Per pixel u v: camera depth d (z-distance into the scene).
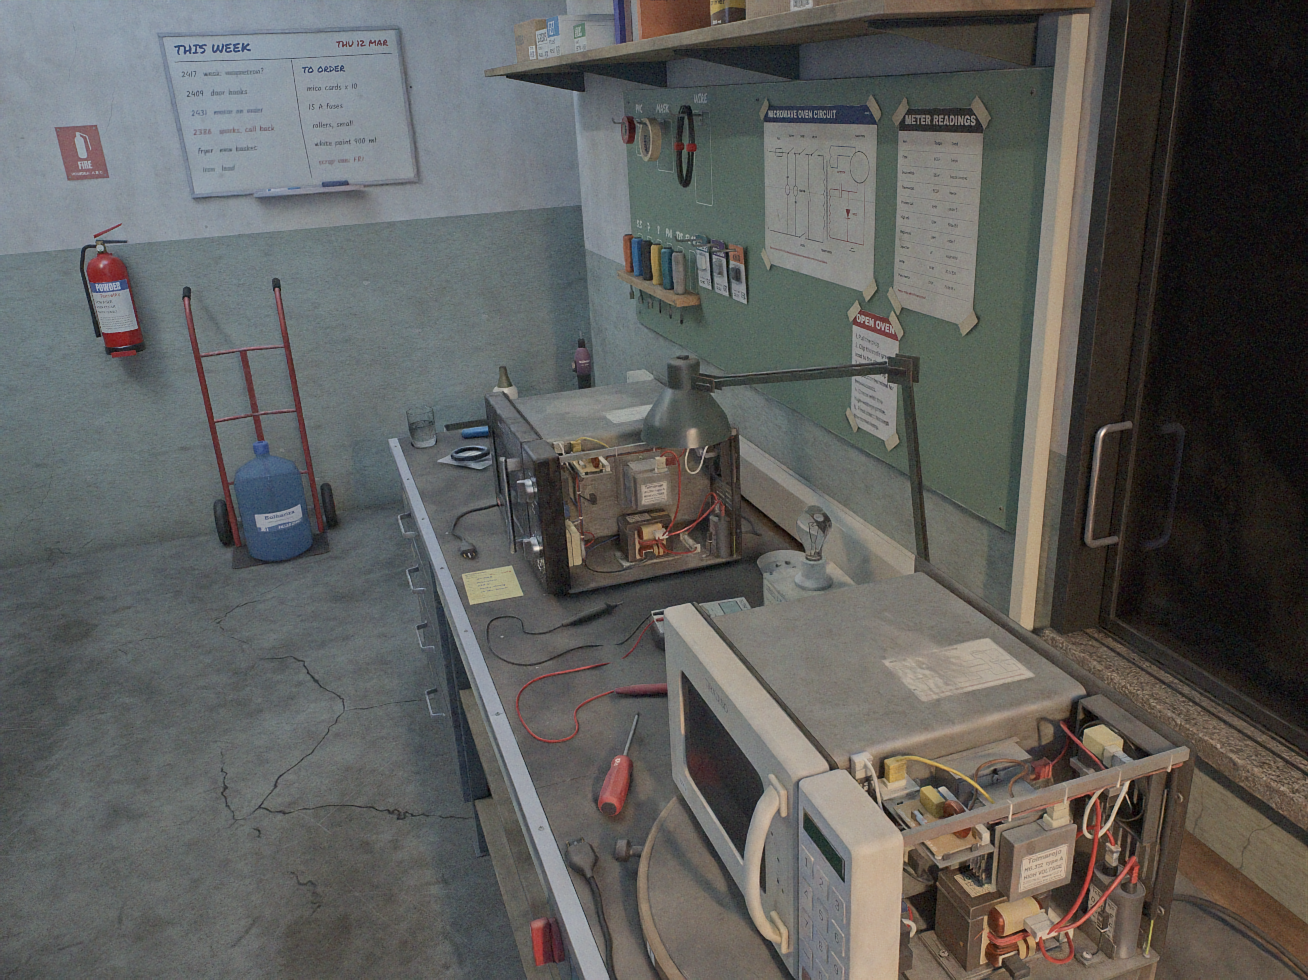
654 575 1.961
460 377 4.859
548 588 1.893
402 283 4.629
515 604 1.909
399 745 3.071
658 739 1.490
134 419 4.439
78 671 3.580
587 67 2.405
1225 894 1.165
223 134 4.187
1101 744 0.953
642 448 1.868
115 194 4.140
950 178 1.469
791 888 0.961
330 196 4.410
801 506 2.035
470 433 2.851
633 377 2.964
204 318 4.401
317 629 3.781
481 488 2.488
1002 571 1.538
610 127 2.957
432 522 2.302
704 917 1.104
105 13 3.932
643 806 1.352
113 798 2.900
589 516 2.023
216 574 4.276
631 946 1.132
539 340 4.929
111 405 4.390
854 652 1.118
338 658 3.574
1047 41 1.268
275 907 2.472
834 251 1.819
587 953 1.125
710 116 2.234
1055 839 0.916
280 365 4.568
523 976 2.241
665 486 1.931
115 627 3.876
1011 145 1.337
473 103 4.481
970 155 1.418
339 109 4.300
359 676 3.454
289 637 3.734
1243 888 1.172
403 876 2.550
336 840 2.687
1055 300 1.310
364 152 4.387
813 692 1.048
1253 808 1.165
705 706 1.130
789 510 2.092
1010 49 1.273
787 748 0.942
